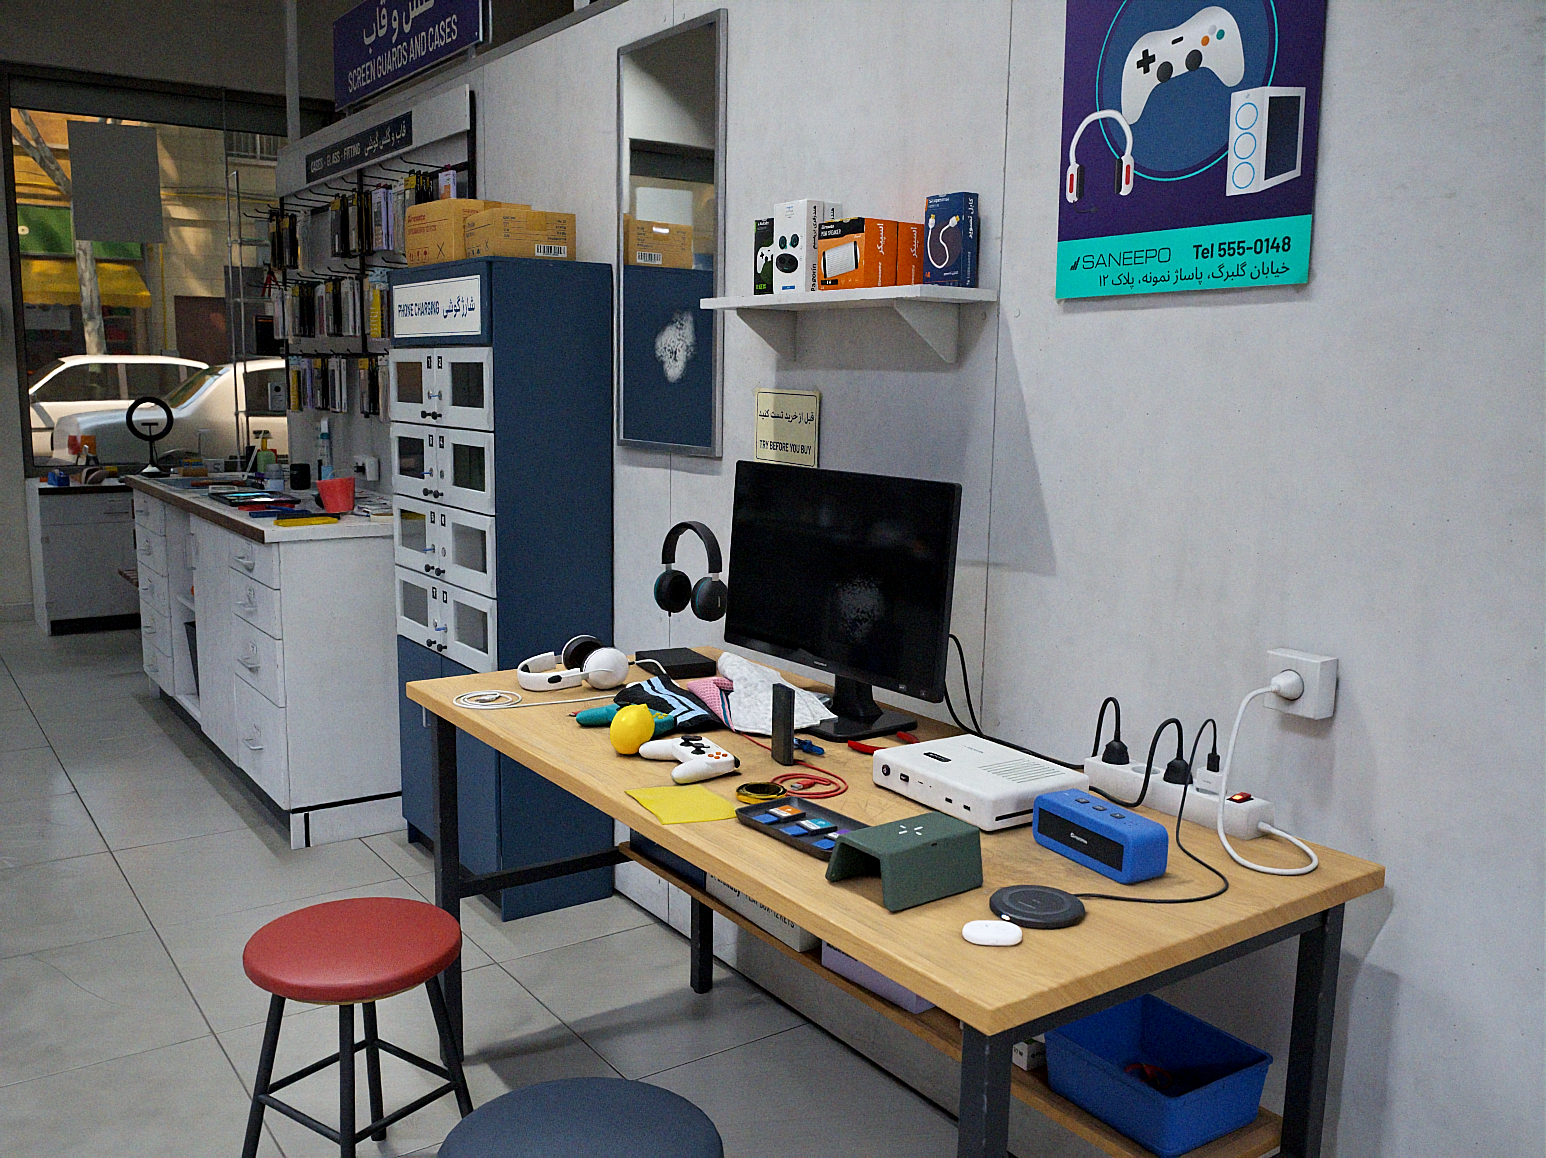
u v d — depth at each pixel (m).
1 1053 2.513
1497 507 1.483
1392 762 1.610
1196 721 1.844
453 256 3.198
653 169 2.886
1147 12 1.803
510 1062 2.524
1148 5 1.800
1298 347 1.670
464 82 3.706
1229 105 1.710
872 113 2.301
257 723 3.750
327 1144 2.243
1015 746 2.038
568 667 2.459
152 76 6.717
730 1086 2.455
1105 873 1.522
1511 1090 1.519
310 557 3.526
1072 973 1.274
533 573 3.079
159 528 4.703
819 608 2.159
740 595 2.332
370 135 4.262
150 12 6.668
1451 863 1.558
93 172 6.710
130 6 6.613
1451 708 1.544
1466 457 1.507
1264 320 1.706
